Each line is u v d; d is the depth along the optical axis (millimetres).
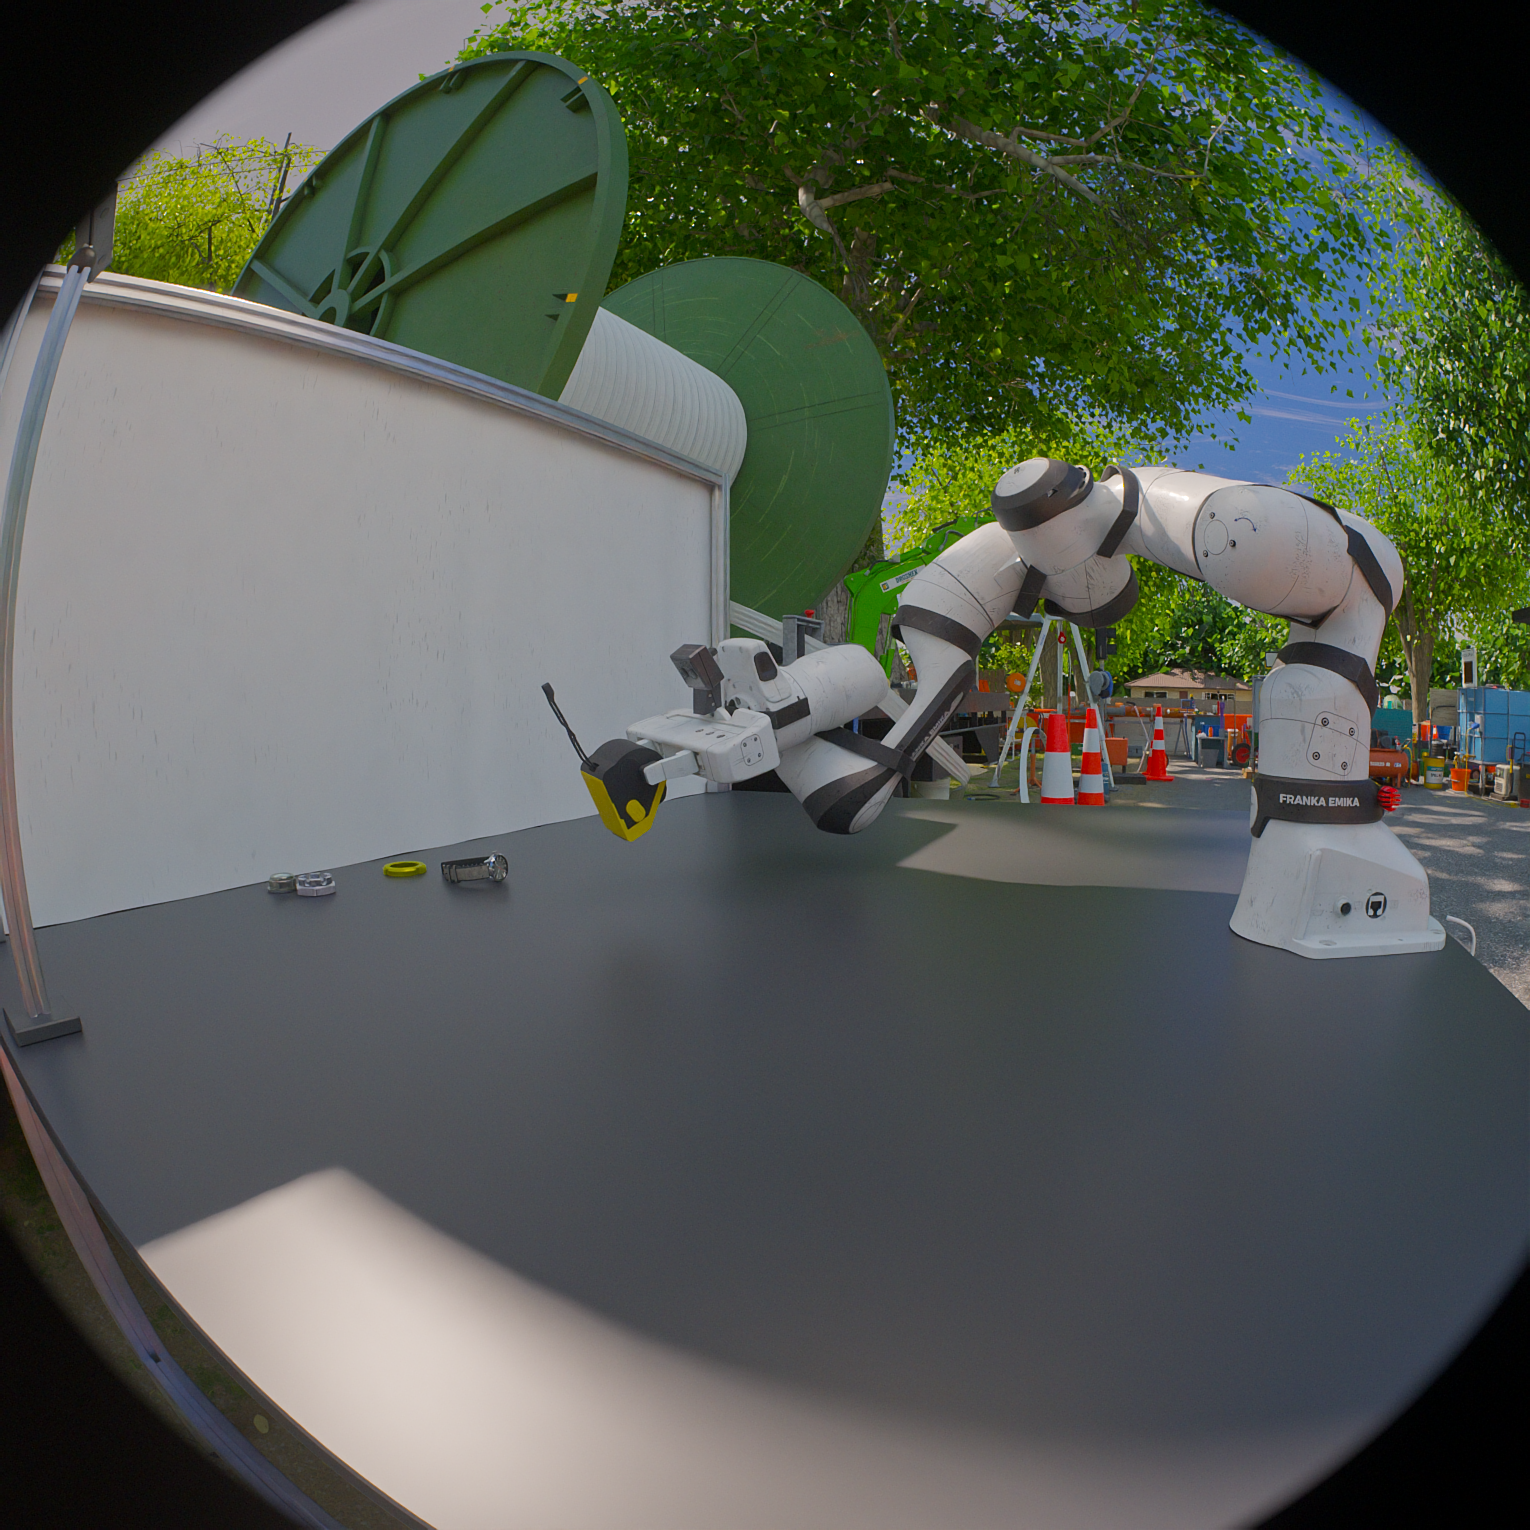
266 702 846
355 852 979
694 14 5229
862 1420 175
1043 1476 141
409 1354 186
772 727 849
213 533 744
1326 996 462
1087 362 9624
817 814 940
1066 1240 258
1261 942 595
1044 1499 131
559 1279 242
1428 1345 134
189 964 530
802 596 3708
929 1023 494
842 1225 283
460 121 1847
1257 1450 125
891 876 931
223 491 747
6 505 304
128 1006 423
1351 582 548
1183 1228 251
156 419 636
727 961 629
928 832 1235
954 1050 451
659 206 9458
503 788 1241
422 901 796
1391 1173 243
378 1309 206
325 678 924
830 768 933
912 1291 238
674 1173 323
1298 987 488
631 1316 224
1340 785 554
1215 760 11188
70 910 591
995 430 14640
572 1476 146
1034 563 868
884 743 935
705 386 3423
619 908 792
